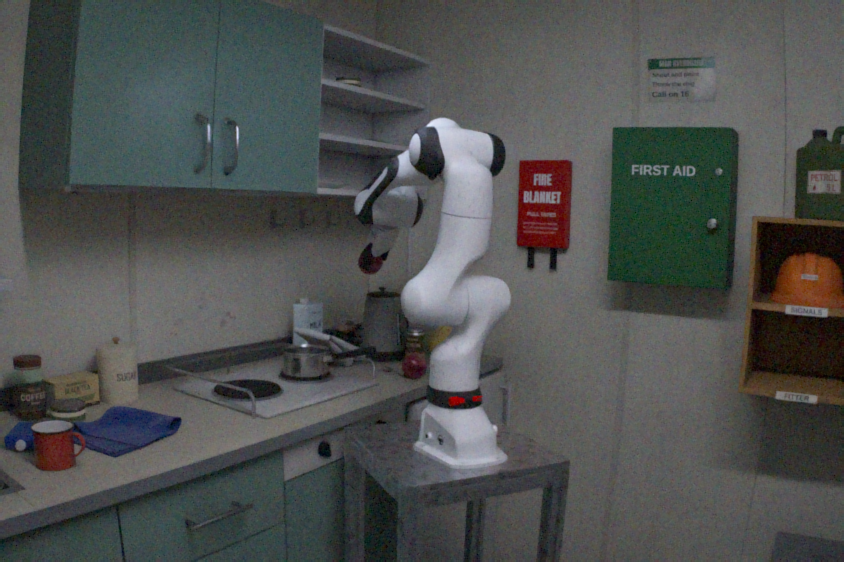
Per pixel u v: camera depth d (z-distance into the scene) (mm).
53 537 1015
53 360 1575
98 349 1590
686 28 1924
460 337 1483
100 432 1353
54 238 1557
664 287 2034
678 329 2017
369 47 2176
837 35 1670
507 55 2273
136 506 1168
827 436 1766
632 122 2049
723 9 1852
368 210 1769
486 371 2265
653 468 2082
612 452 2158
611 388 2151
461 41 2369
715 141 1773
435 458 1418
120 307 1744
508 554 2403
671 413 2042
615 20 2049
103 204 1672
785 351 1826
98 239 1669
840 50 1670
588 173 2147
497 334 2374
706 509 1986
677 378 2026
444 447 1429
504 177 2317
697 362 1988
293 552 1552
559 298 2235
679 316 2013
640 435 2103
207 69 1575
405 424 1663
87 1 1270
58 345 1586
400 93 2504
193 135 1564
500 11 2273
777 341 1839
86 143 1321
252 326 2172
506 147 2304
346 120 2451
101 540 1100
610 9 2054
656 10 1970
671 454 2047
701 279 1826
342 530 1710
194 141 1569
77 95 1287
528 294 2297
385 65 2456
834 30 1673
